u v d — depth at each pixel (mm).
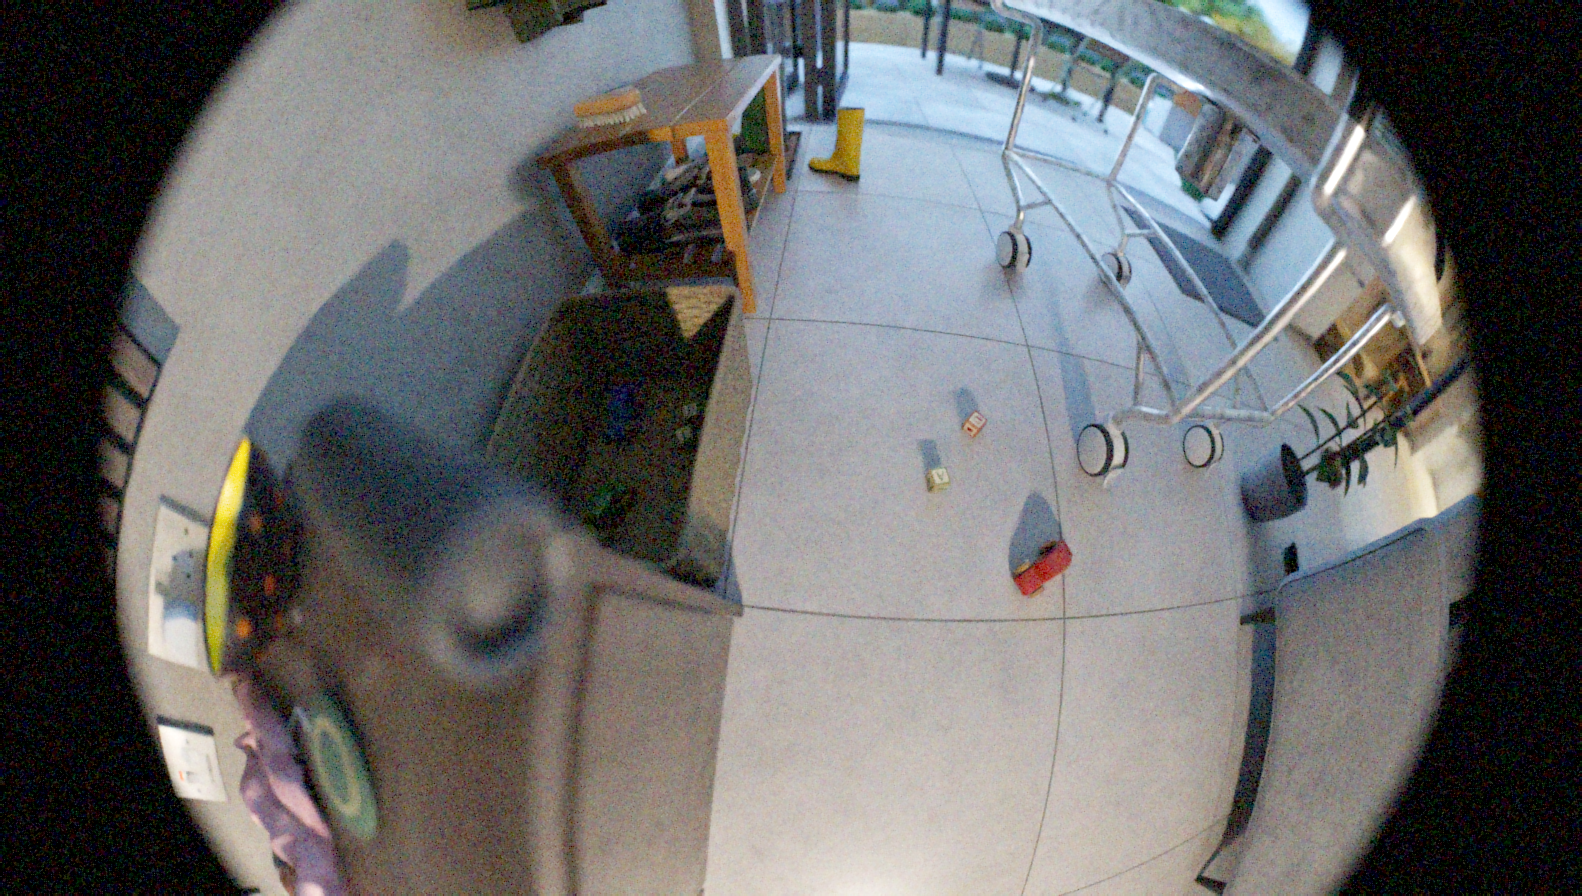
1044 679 539
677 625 316
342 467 85
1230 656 475
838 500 687
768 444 735
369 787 86
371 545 74
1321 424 670
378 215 241
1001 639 576
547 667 130
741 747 534
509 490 102
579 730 166
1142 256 979
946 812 465
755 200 800
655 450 735
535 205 534
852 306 861
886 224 992
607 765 184
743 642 602
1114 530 628
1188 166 327
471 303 457
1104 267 541
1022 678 545
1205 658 491
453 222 371
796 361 805
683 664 332
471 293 451
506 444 530
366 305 271
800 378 788
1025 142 1339
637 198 883
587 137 471
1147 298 885
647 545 664
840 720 546
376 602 75
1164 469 667
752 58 661
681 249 767
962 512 666
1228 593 534
